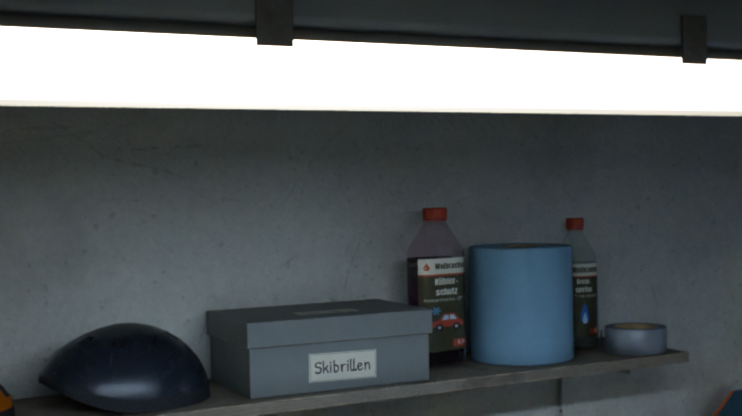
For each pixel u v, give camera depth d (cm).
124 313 184.5
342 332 178.1
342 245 203.4
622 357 204.7
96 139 182.3
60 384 161.6
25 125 177.0
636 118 235.8
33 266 177.6
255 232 195.4
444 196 213.5
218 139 192.1
